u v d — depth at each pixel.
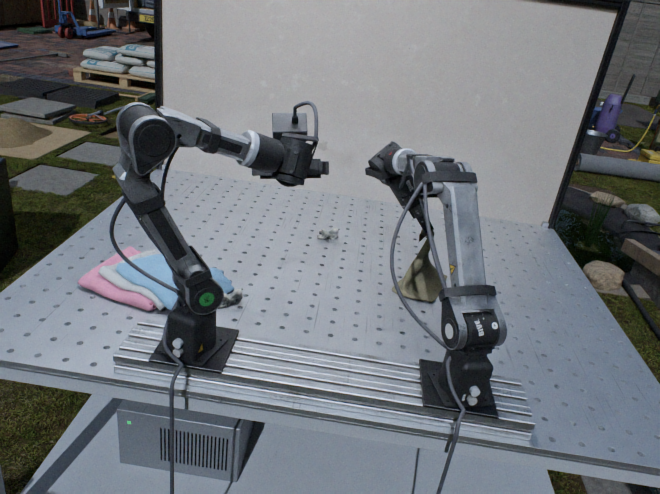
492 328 0.910
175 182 1.831
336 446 1.587
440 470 1.555
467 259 0.928
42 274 1.230
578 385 1.109
